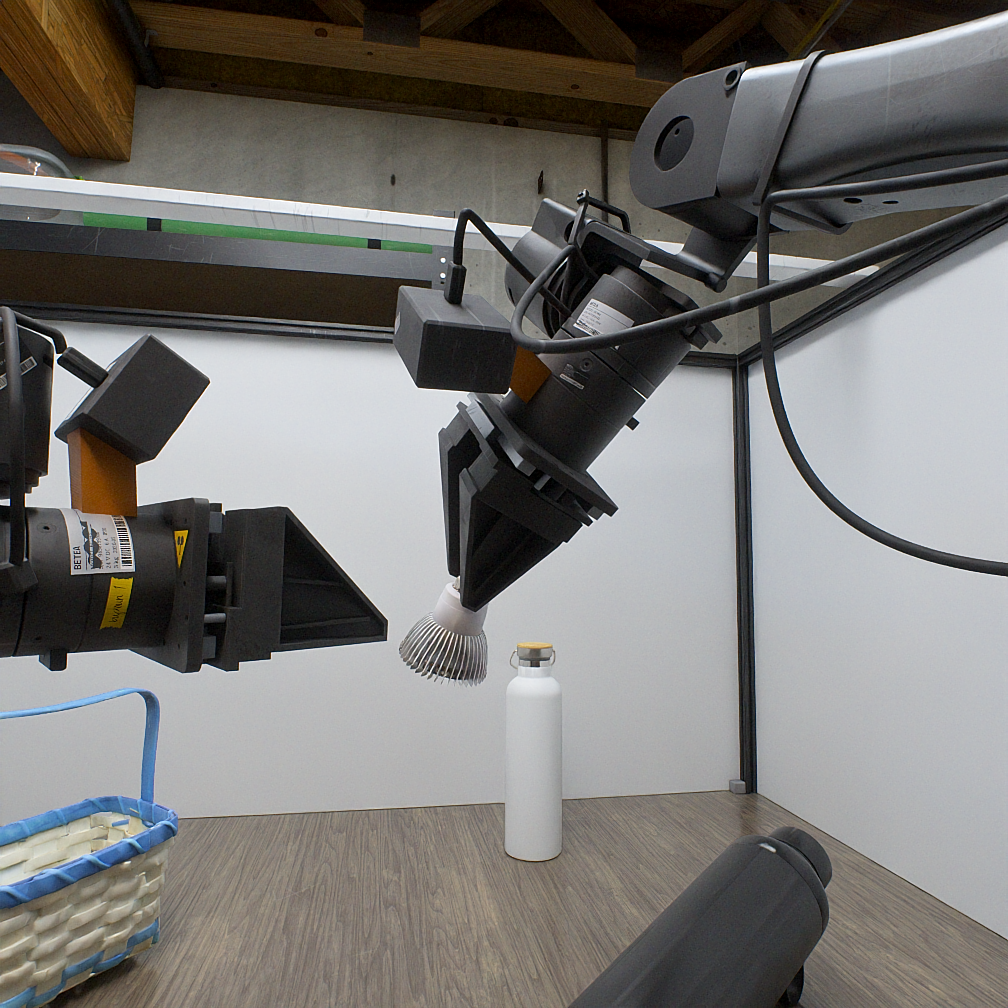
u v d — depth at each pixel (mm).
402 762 980
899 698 774
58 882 497
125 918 551
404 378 1033
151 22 1415
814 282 174
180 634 274
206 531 273
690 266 330
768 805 1001
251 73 1644
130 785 910
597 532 1068
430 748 989
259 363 994
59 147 1506
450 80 1584
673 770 1056
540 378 342
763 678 1052
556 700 827
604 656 1052
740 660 1086
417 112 1666
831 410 910
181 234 1073
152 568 277
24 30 1147
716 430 1124
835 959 598
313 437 999
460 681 410
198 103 1567
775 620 1025
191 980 556
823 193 233
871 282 818
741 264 795
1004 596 646
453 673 406
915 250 744
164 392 281
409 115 1649
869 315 841
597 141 1726
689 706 1070
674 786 1054
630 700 1053
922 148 213
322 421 1004
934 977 570
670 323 186
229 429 978
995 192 222
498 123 1698
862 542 843
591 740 1036
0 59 1214
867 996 544
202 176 1552
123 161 1526
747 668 1073
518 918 667
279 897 703
